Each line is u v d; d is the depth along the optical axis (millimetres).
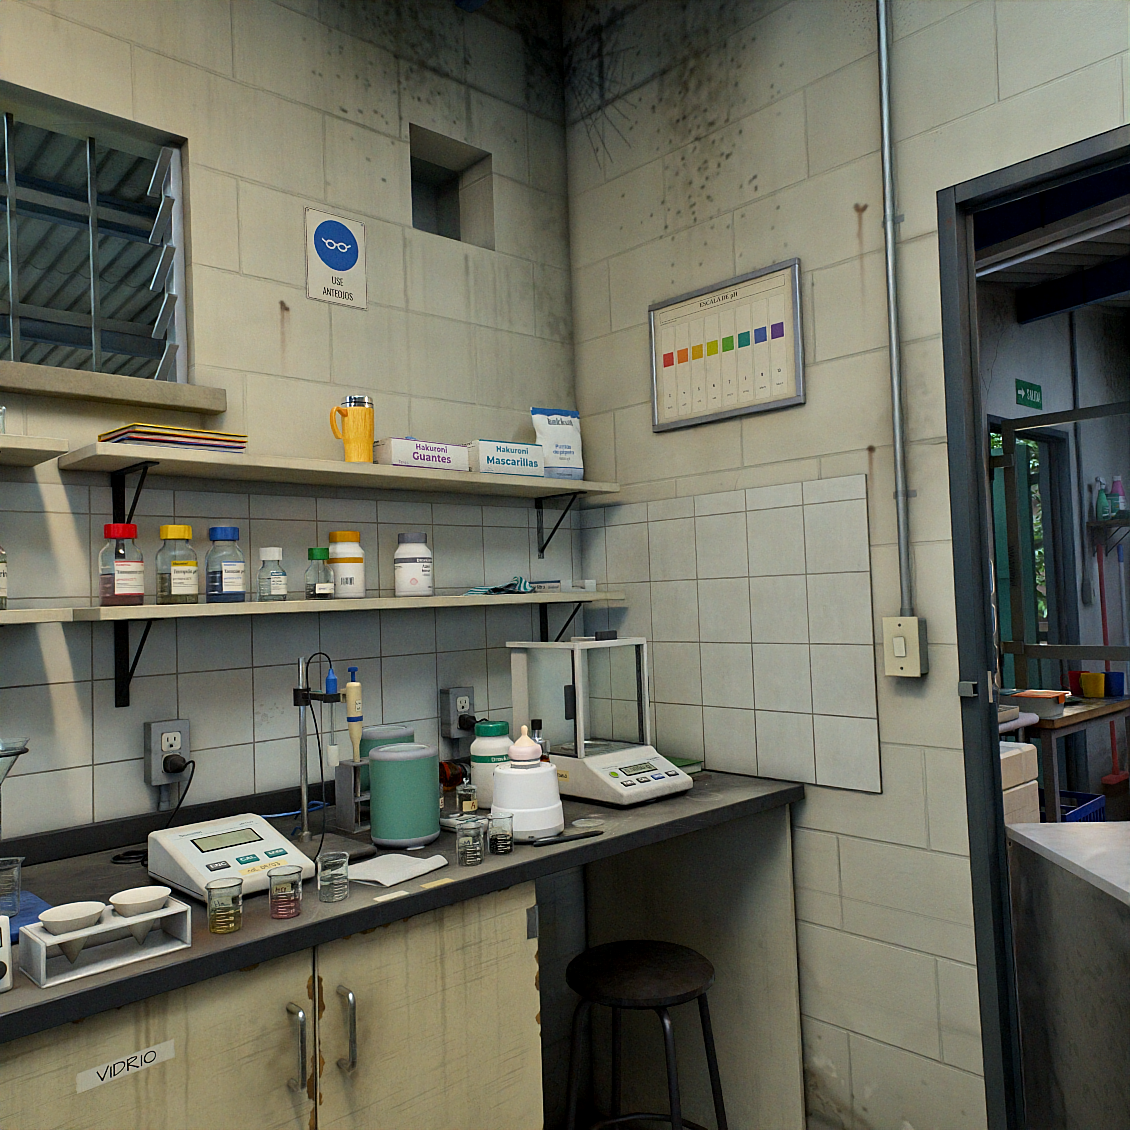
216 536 1826
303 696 1674
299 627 2039
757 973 2162
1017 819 2160
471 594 2269
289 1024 1288
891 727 1968
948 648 1882
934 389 1904
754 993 2168
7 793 1661
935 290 1904
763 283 2181
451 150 2459
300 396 2076
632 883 2434
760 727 2191
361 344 2186
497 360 2456
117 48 1860
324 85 2159
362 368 2184
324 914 1331
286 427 2050
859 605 2012
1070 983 1651
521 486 2247
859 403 2020
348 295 2167
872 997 2001
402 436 2248
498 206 2486
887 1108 1979
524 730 1717
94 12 1836
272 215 2055
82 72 1814
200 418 1925
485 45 2485
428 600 2023
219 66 1995
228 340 1973
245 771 1944
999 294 4571
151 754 1781
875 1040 1997
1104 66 1693
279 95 2083
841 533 2043
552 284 2602
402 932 1412
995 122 1824
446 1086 1451
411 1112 1408
